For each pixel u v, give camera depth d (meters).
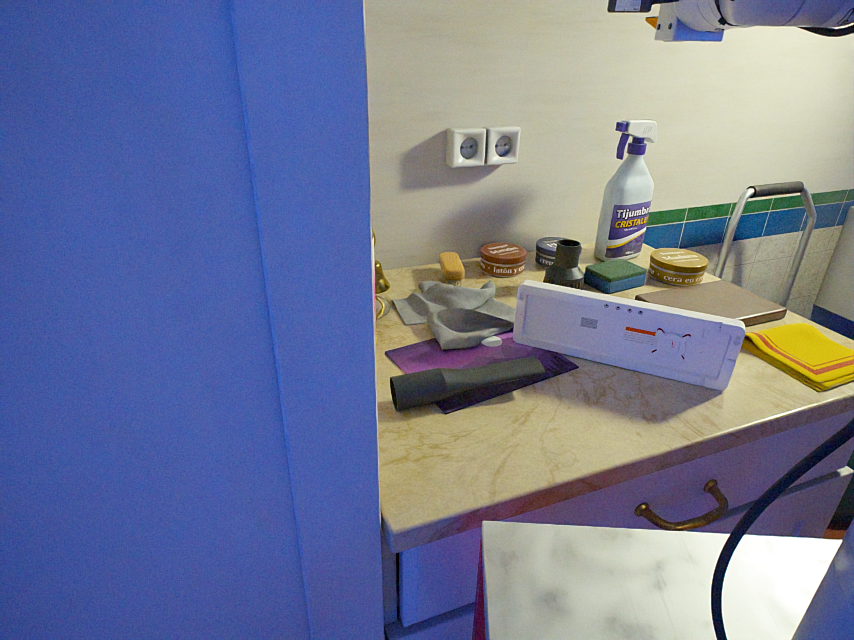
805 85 1.263
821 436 0.758
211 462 0.422
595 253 1.115
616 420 0.648
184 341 0.373
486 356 0.769
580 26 1.002
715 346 0.692
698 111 1.183
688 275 0.991
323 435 0.441
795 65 1.227
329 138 0.343
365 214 0.373
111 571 0.432
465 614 0.629
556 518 0.611
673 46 1.092
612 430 0.632
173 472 0.414
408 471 0.567
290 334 0.391
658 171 1.214
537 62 1.002
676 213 1.285
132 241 0.334
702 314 0.689
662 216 1.273
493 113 1.013
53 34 0.279
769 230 1.431
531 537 0.480
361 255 0.385
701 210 1.311
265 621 0.520
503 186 1.087
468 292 0.888
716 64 1.148
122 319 0.352
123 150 0.312
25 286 0.323
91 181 0.313
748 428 0.644
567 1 0.973
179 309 0.363
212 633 0.501
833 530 1.644
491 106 1.006
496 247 1.055
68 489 0.389
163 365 0.375
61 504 0.392
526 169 1.090
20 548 0.395
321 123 0.337
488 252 1.030
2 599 0.407
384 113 0.941
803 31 1.194
